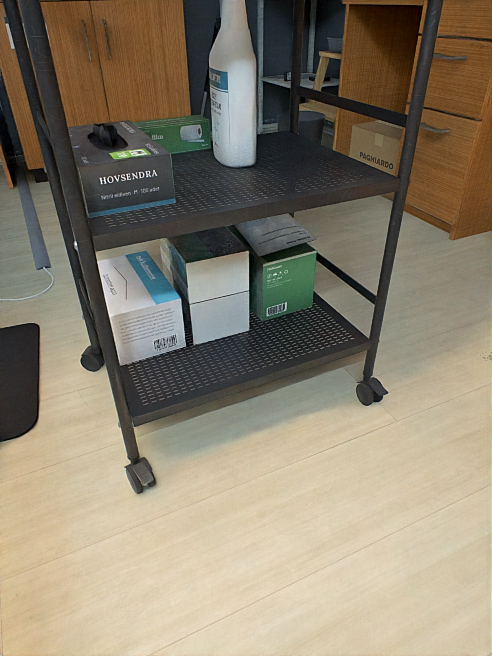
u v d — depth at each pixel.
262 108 2.872
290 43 2.810
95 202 0.624
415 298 1.350
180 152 0.881
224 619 0.667
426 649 0.632
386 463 0.882
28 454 0.914
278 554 0.743
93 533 0.777
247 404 1.015
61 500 0.829
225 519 0.794
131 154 0.631
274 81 2.647
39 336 1.222
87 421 0.982
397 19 1.933
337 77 2.731
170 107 2.257
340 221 1.810
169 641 0.646
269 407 1.006
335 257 1.566
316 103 2.431
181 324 0.889
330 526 0.780
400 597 0.687
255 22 2.668
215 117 0.788
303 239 0.939
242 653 0.632
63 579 0.717
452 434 0.936
